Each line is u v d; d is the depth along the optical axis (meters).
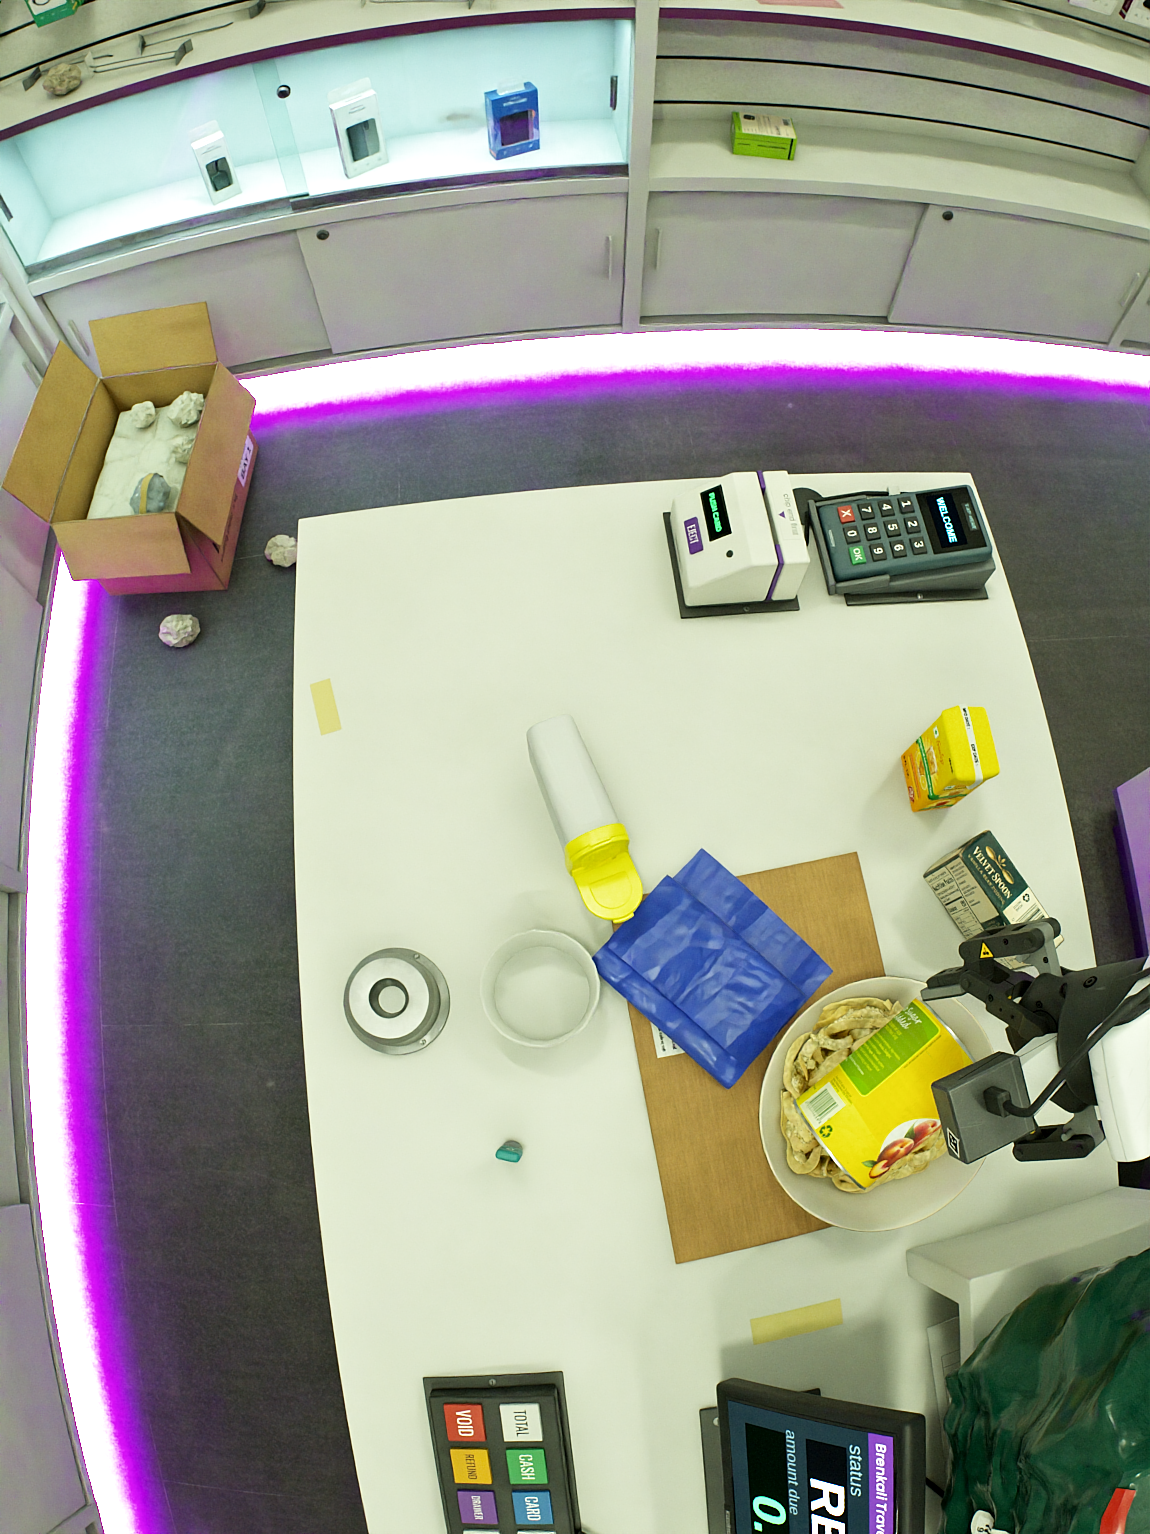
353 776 0.787
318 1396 1.323
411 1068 0.712
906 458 1.877
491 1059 0.714
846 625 0.824
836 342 1.984
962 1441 0.442
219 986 1.556
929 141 1.529
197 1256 1.403
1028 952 0.449
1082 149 1.506
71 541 1.558
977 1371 0.445
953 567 0.803
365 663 0.819
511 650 0.820
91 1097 1.489
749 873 0.757
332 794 0.783
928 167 1.494
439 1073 0.711
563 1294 0.654
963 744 0.677
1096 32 1.173
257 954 1.574
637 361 1.961
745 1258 0.659
